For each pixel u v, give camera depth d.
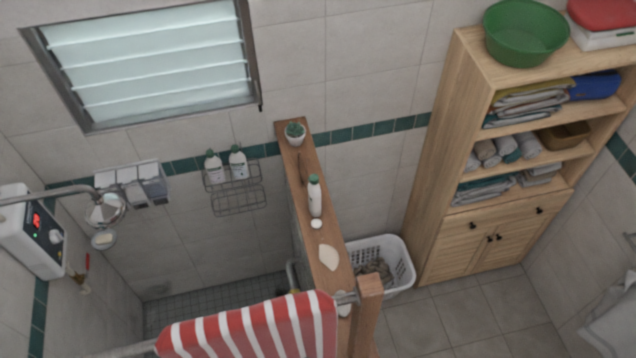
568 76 1.878
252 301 3.095
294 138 1.903
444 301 3.097
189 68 1.782
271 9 1.614
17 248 1.607
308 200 1.760
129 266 2.710
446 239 2.578
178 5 1.534
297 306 1.032
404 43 1.877
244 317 1.014
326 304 1.039
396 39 1.851
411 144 2.427
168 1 1.505
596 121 2.203
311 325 1.078
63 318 1.940
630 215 2.198
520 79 1.710
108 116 1.868
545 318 3.031
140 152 2.005
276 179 2.388
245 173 2.150
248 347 1.100
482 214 2.437
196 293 3.128
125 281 2.835
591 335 2.328
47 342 1.772
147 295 3.042
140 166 2.041
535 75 1.721
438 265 2.862
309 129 2.024
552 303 2.969
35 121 1.749
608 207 2.325
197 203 2.388
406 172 2.625
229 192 2.379
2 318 1.520
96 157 1.967
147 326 3.005
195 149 2.071
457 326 3.004
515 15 1.831
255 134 2.087
